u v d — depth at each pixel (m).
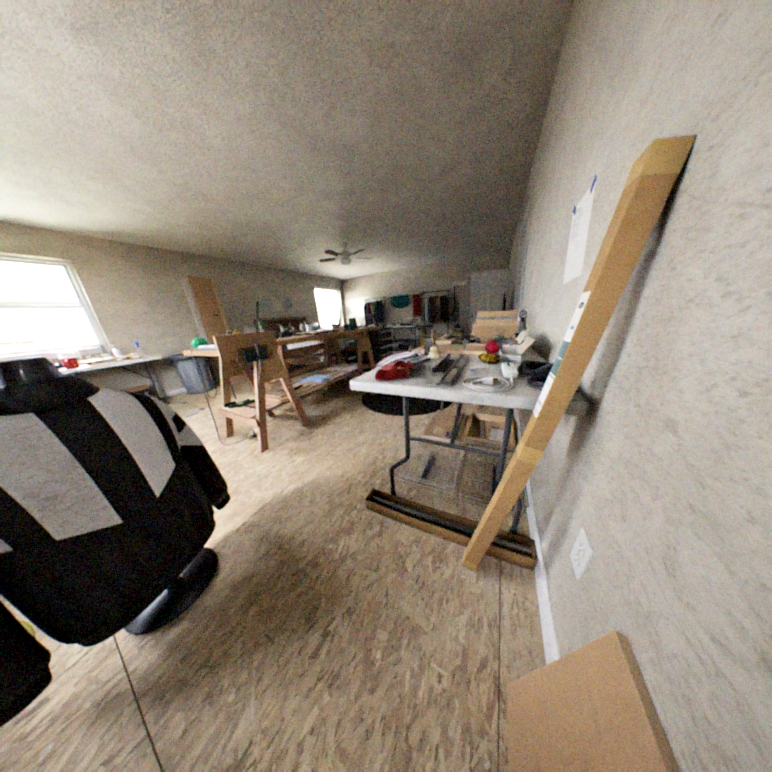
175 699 0.494
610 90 0.497
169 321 3.253
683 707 0.208
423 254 4.751
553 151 1.086
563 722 0.323
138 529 0.582
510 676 0.510
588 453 0.509
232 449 1.693
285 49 0.941
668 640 0.237
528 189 2.094
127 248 2.730
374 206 2.541
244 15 0.810
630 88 0.413
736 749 0.162
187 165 1.585
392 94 1.201
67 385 0.484
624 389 0.394
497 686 0.497
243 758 0.416
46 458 0.433
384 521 1.008
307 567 0.815
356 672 0.538
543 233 1.262
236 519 1.044
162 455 0.664
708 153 0.244
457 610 0.657
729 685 0.174
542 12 0.851
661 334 0.311
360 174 1.928
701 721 0.190
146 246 2.897
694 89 0.264
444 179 2.073
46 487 0.426
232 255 3.725
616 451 0.398
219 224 2.580
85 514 0.480
